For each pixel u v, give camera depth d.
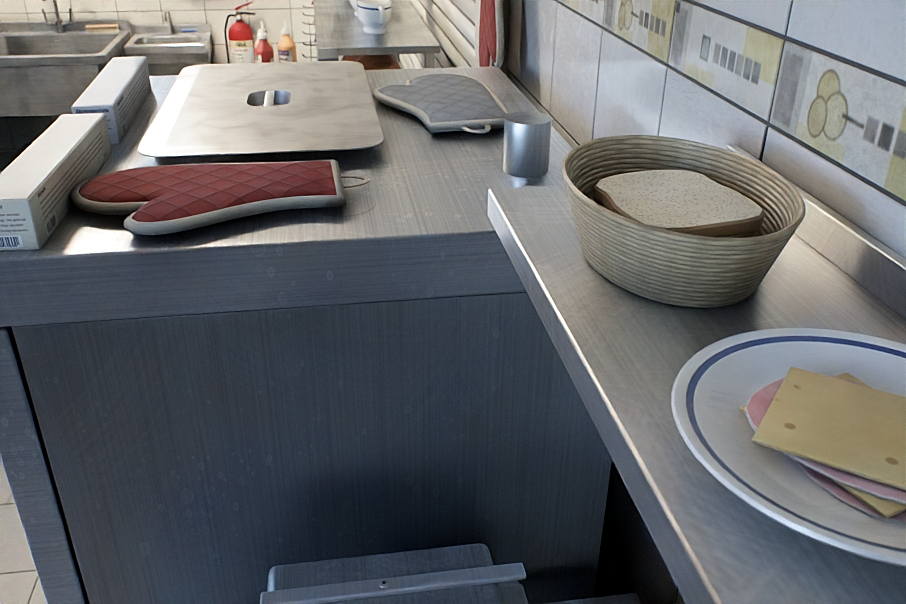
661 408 0.500
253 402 0.964
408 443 1.027
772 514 0.391
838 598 0.372
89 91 1.204
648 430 0.480
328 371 0.960
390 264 0.907
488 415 1.026
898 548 0.375
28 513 0.989
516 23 1.740
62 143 0.987
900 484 0.412
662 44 1.015
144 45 4.603
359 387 0.977
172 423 0.960
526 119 1.044
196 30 4.882
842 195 0.680
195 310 0.897
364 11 2.175
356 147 1.099
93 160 1.045
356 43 2.096
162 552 1.049
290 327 0.925
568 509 1.123
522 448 1.060
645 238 0.578
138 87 1.325
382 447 1.024
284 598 0.929
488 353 0.983
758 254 0.568
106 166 1.084
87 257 0.850
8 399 0.913
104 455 0.967
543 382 1.015
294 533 1.068
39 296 0.862
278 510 1.046
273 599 0.927
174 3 4.856
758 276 0.597
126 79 1.267
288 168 1.008
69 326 0.883
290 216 0.940
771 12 0.768
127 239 0.881
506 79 1.522
